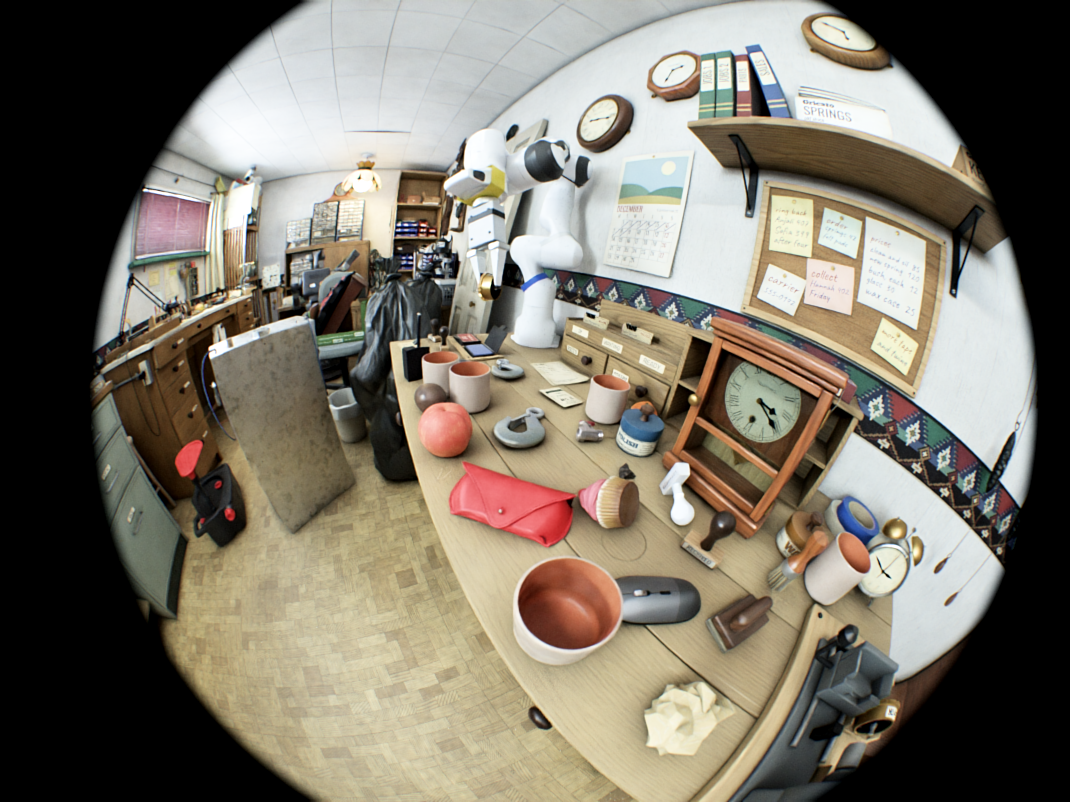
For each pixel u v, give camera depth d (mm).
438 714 346
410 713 316
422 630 595
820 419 212
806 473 420
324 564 650
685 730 75
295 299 1579
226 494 494
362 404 928
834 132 119
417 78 622
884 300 234
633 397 638
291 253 1635
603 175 739
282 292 1701
